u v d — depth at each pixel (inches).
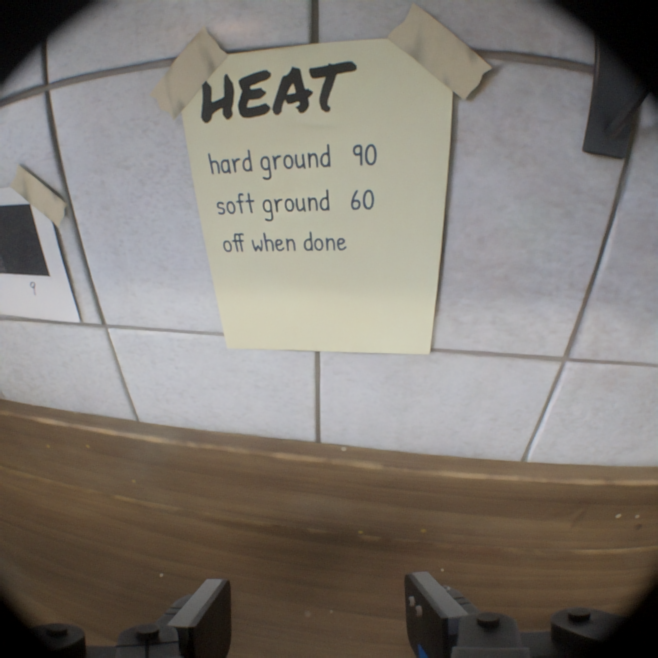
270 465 10.29
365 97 6.07
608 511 9.47
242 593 9.89
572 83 5.46
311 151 6.67
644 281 6.94
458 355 8.55
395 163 6.57
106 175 7.49
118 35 5.99
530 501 9.61
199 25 5.82
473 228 7.03
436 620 3.02
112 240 8.27
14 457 12.66
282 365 9.42
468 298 7.77
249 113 6.46
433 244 7.22
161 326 9.33
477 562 10.61
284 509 11.29
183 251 8.17
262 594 9.88
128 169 7.37
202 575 10.31
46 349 10.44
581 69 5.37
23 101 6.77
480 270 7.43
